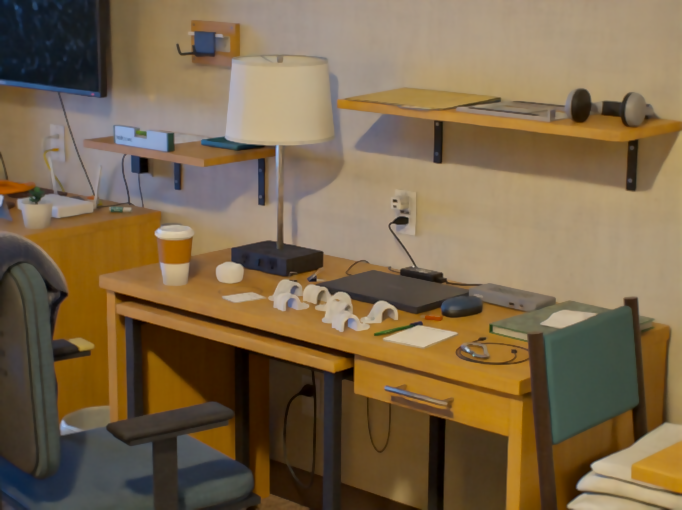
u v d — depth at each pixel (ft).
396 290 11.960
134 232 14.702
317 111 12.428
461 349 10.513
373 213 13.127
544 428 9.692
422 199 12.735
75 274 14.238
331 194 13.425
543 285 12.040
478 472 12.794
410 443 13.261
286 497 14.378
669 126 10.861
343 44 13.053
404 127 12.742
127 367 12.631
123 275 12.648
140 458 10.805
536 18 11.688
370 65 12.886
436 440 12.133
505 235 12.213
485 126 12.176
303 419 14.113
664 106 11.064
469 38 12.145
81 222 14.306
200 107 14.384
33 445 9.610
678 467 8.429
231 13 13.907
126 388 12.904
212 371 13.643
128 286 12.402
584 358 10.013
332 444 11.157
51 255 13.993
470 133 12.288
